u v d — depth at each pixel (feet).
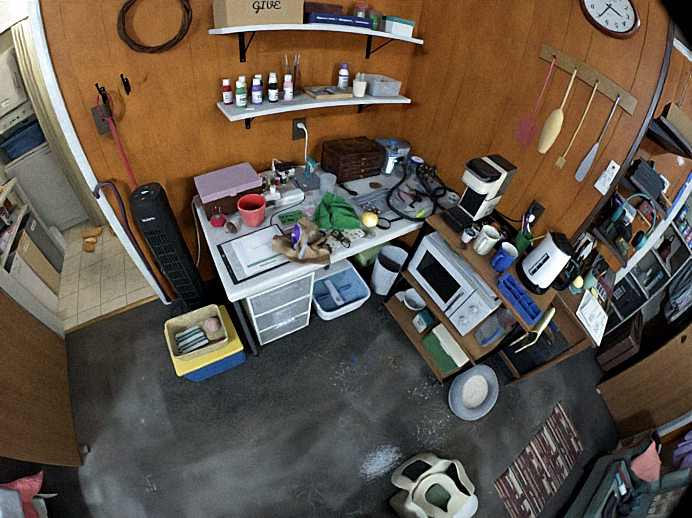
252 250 3.054
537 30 1.447
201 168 3.536
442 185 4.116
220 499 3.022
